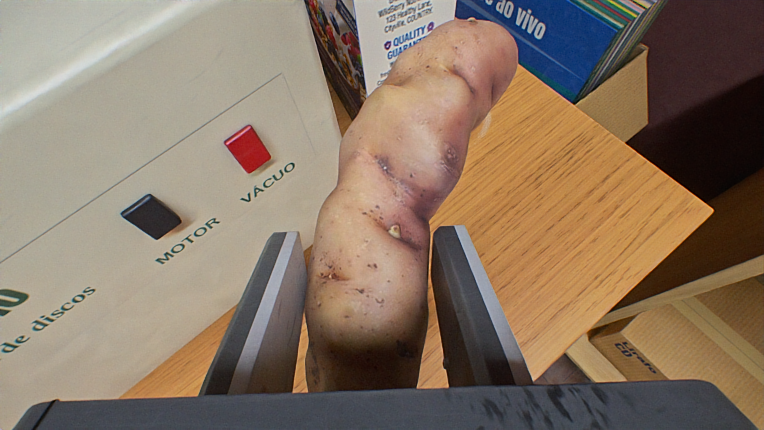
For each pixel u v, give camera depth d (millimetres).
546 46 657
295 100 163
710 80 736
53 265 140
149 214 149
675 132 856
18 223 121
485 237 282
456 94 106
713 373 754
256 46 132
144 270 175
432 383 248
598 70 636
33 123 104
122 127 121
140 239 160
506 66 120
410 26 212
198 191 162
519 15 665
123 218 146
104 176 129
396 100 108
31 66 103
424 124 106
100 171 127
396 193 110
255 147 160
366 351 97
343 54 250
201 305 231
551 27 630
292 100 161
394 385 99
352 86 268
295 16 134
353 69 243
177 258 184
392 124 108
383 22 202
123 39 106
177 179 150
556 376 1017
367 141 115
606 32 565
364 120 116
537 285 266
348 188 112
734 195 723
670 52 763
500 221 286
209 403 51
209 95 134
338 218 109
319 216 117
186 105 131
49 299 150
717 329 784
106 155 124
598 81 685
